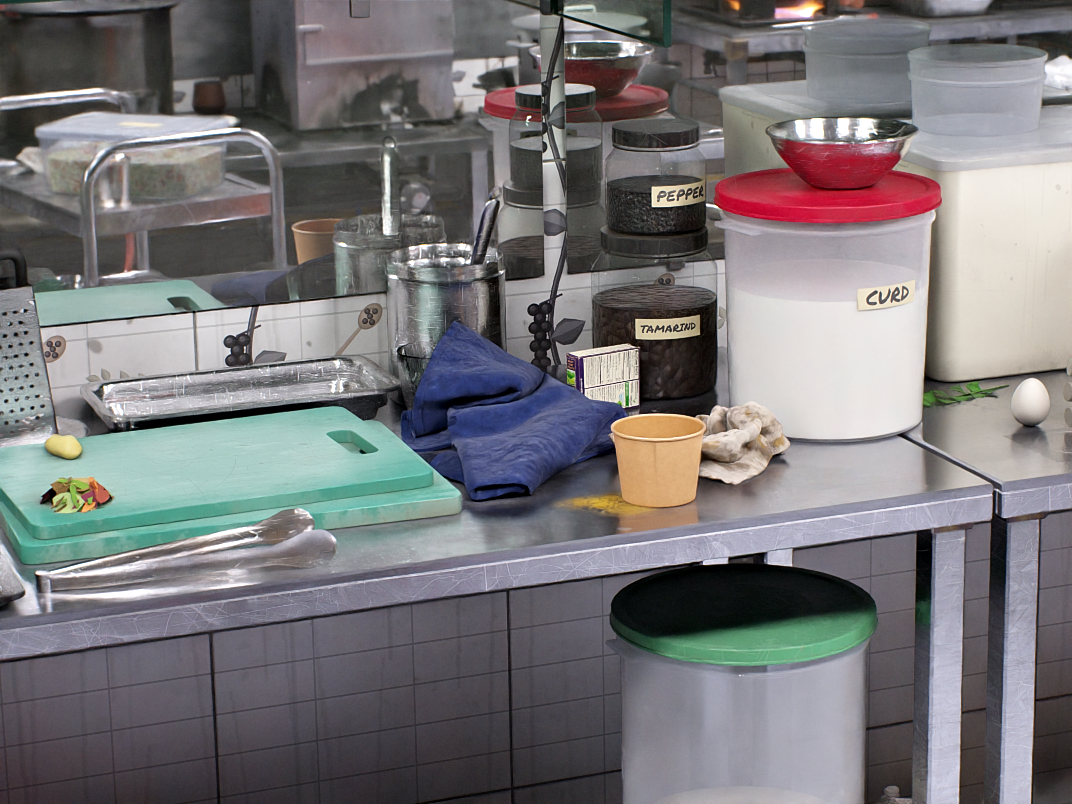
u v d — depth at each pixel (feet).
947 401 10.580
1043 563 12.435
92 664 10.913
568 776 11.808
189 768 11.167
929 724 9.759
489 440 9.698
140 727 11.049
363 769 11.449
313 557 8.776
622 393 10.525
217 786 11.235
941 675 9.719
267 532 8.946
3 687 10.802
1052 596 12.495
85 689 10.927
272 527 8.952
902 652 12.274
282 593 8.675
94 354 10.621
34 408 10.042
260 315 10.826
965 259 10.709
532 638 11.590
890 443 10.045
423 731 11.508
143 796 11.123
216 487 9.260
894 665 12.275
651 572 11.722
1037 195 10.750
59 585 8.600
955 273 10.713
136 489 9.255
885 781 12.403
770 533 9.260
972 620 12.369
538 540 9.015
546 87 11.034
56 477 9.410
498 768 11.677
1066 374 10.954
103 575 8.617
